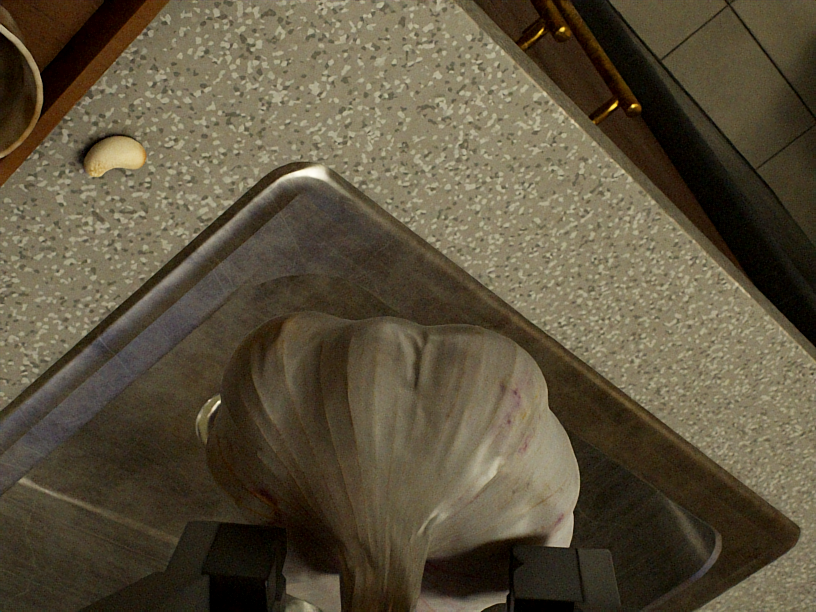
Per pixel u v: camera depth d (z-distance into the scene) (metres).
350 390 0.182
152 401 0.862
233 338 0.840
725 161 1.343
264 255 0.565
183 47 0.483
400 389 0.183
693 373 0.713
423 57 0.515
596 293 0.644
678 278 0.652
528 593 0.168
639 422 0.726
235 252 0.559
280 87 0.507
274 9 0.482
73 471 0.892
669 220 0.620
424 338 0.191
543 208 0.592
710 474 0.785
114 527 0.934
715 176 1.256
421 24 0.504
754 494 0.820
